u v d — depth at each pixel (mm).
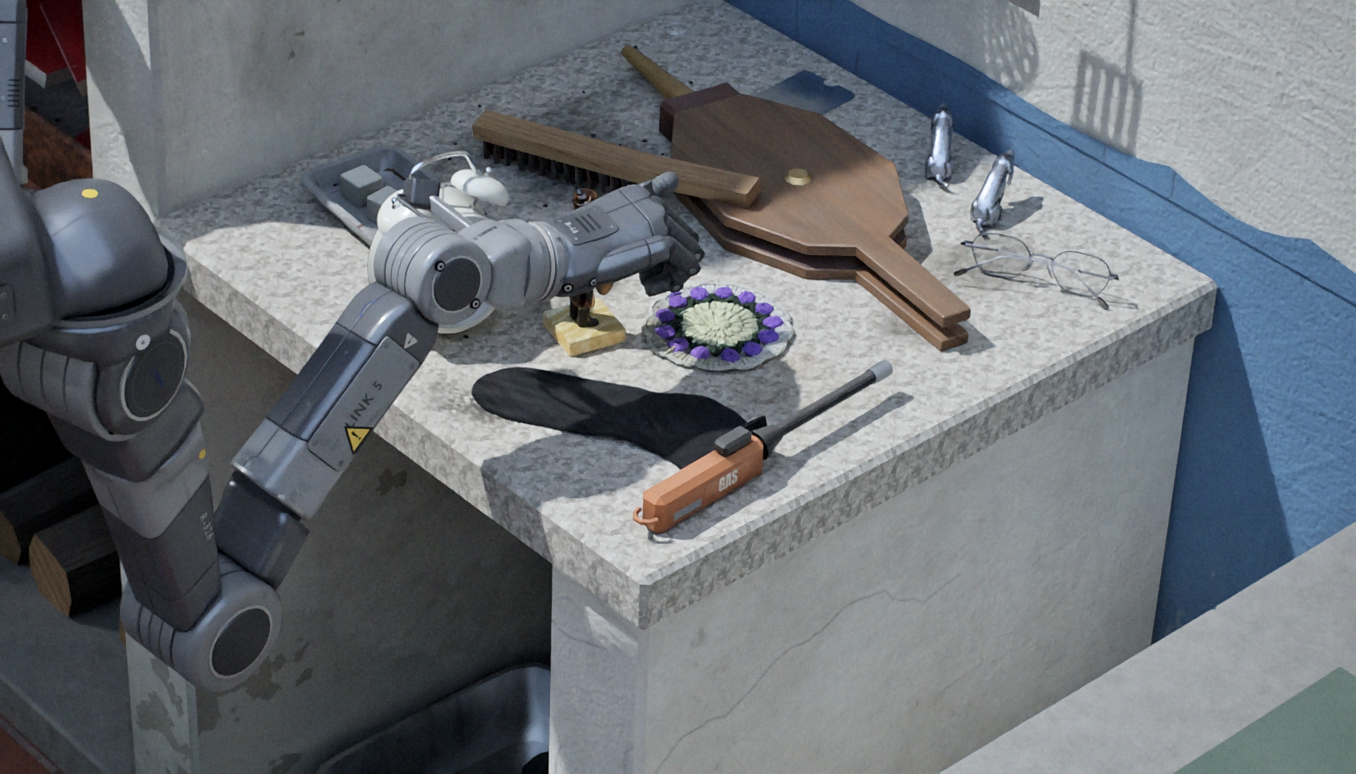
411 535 3356
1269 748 2545
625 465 2679
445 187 2761
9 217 2225
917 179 3030
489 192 2755
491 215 2960
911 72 3124
